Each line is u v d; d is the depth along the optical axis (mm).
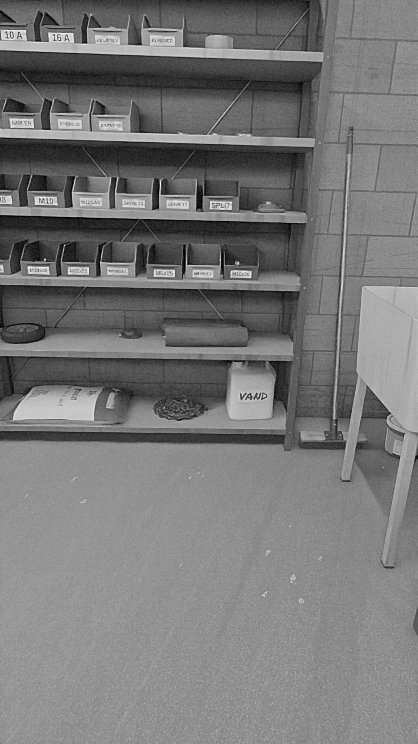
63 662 1252
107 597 1452
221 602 1446
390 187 2194
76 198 1908
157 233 2249
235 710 1149
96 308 2379
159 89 2029
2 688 1183
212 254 2214
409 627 1381
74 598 1445
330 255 2304
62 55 1705
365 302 1729
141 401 2491
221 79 2019
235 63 1747
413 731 1115
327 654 1293
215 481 2037
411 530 1776
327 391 2576
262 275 2167
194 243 2270
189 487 1992
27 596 1447
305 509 1876
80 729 1099
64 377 2514
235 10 1930
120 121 1796
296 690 1198
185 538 1704
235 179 2168
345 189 2117
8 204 1886
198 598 1457
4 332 2140
